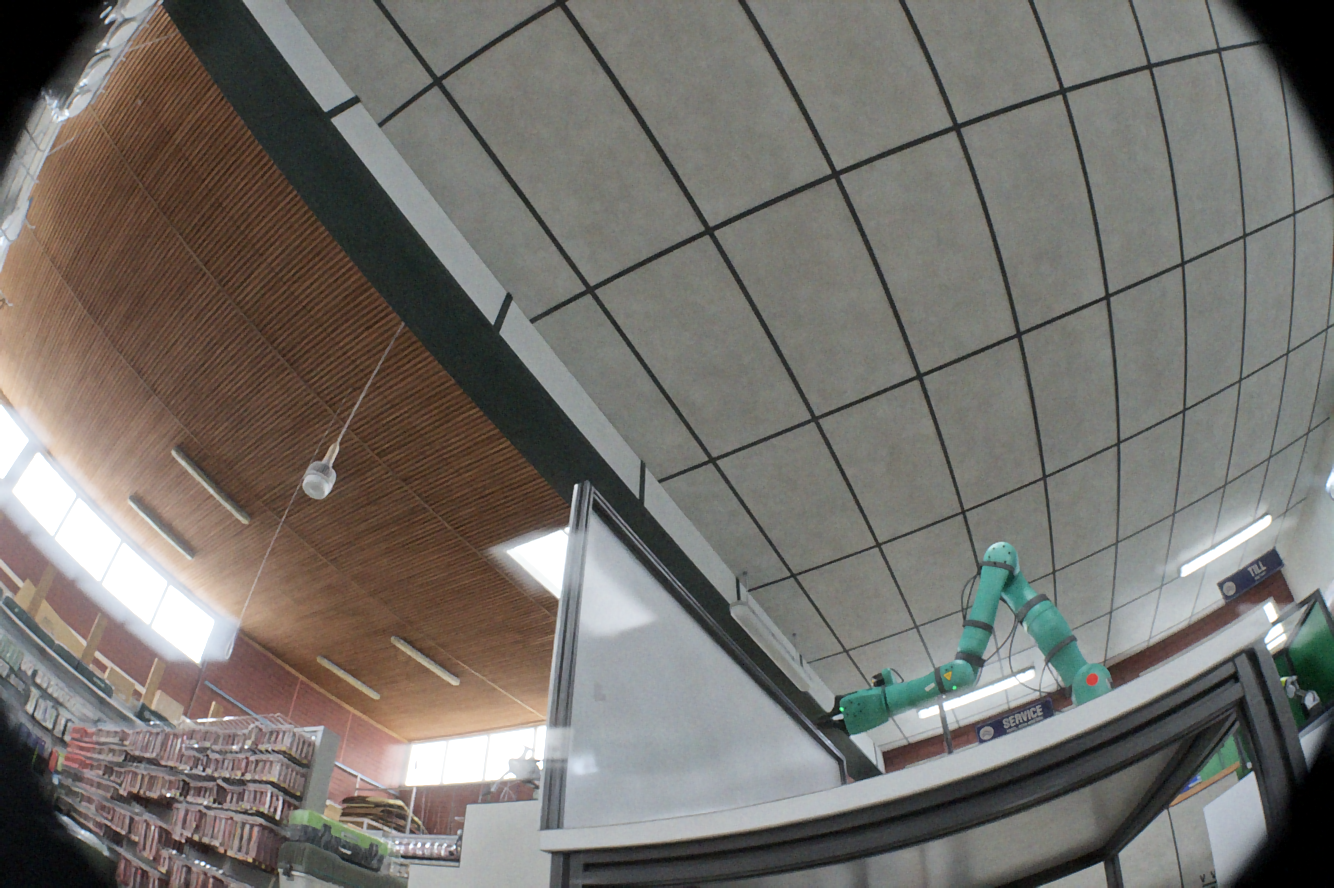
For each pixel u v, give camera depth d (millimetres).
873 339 3133
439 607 7463
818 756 1746
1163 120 2176
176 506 6429
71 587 5654
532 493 6143
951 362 3207
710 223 2753
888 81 2284
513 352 2810
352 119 2217
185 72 3248
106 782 2330
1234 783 1880
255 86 1893
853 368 3250
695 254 2853
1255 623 399
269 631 8226
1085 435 3535
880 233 2759
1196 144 2216
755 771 1293
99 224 3963
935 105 2335
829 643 4949
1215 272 2695
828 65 2259
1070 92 2194
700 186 2639
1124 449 3614
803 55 2237
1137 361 3151
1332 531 3575
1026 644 5190
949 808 493
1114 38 1959
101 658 5695
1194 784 4010
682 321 3083
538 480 6030
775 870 532
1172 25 1815
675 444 3583
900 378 3285
